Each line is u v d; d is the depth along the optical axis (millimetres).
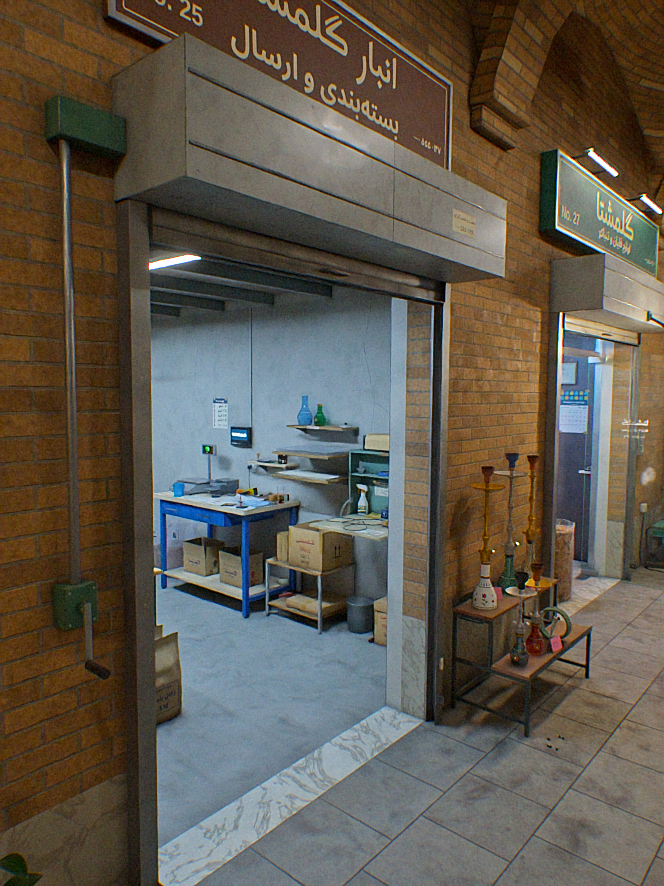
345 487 4892
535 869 2325
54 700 1811
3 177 1630
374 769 2936
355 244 2365
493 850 2421
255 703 3551
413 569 3365
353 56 2596
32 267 1698
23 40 1648
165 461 6479
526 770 2936
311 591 5003
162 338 6399
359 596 4764
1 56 1610
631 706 3545
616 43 4916
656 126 5607
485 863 2353
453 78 3243
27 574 1733
